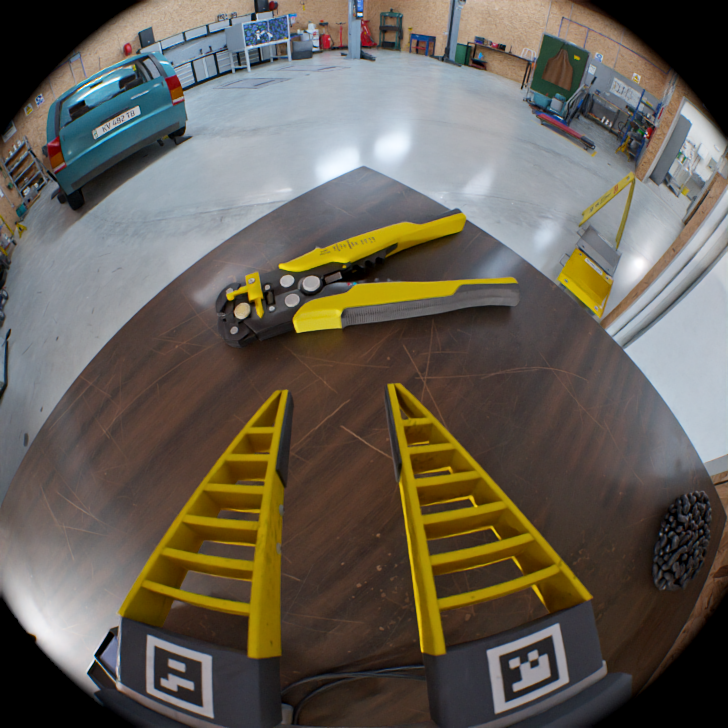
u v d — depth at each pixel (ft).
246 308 0.571
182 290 0.666
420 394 0.565
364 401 0.558
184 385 0.563
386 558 0.441
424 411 0.321
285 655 0.347
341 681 0.317
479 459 0.513
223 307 0.594
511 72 15.594
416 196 0.822
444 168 5.847
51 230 5.951
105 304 4.208
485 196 5.420
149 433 0.516
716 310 1.630
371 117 7.306
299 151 6.139
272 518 0.233
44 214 6.941
